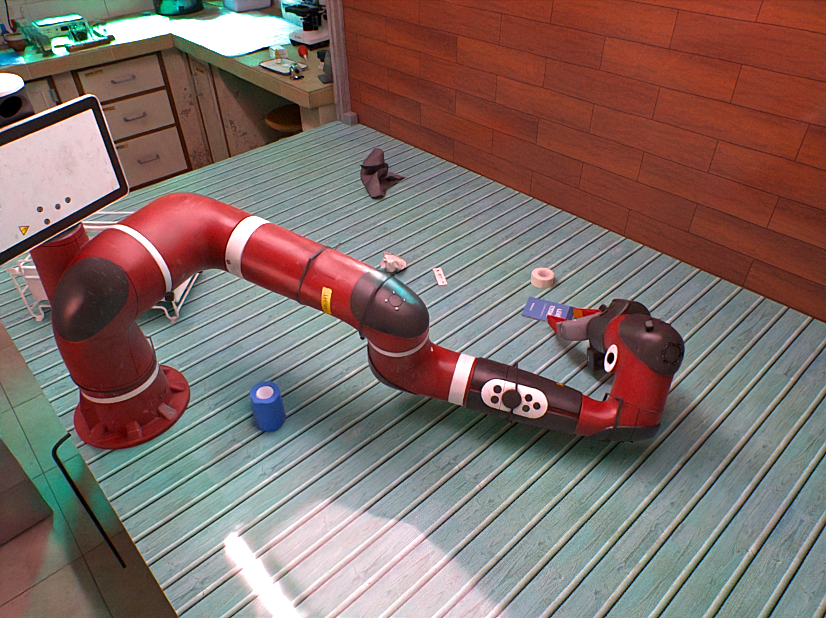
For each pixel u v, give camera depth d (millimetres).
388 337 912
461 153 1866
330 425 1094
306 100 2456
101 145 899
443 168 1891
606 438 970
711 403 1109
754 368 1175
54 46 3023
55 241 870
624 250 1506
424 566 882
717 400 1114
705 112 1264
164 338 1295
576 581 858
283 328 1310
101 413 1059
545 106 1557
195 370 1216
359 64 2045
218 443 1070
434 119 1889
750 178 1255
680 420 1080
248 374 1203
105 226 1414
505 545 904
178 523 948
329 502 970
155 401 1094
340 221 1656
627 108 1390
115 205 1765
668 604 829
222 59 2872
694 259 1433
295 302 1380
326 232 1614
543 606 832
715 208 1339
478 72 1673
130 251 886
